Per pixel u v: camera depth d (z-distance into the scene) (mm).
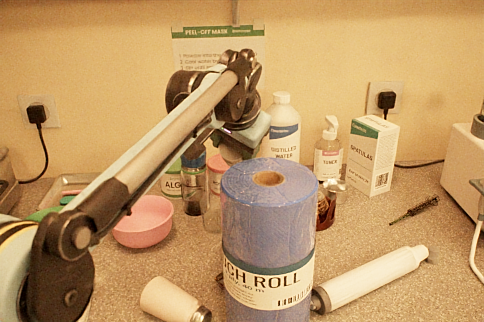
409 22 970
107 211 232
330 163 980
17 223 247
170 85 424
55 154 1061
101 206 230
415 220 879
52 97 985
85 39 940
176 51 962
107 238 843
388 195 965
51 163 1071
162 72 984
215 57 974
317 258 779
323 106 1049
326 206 864
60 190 1007
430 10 960
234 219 511
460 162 886
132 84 993
